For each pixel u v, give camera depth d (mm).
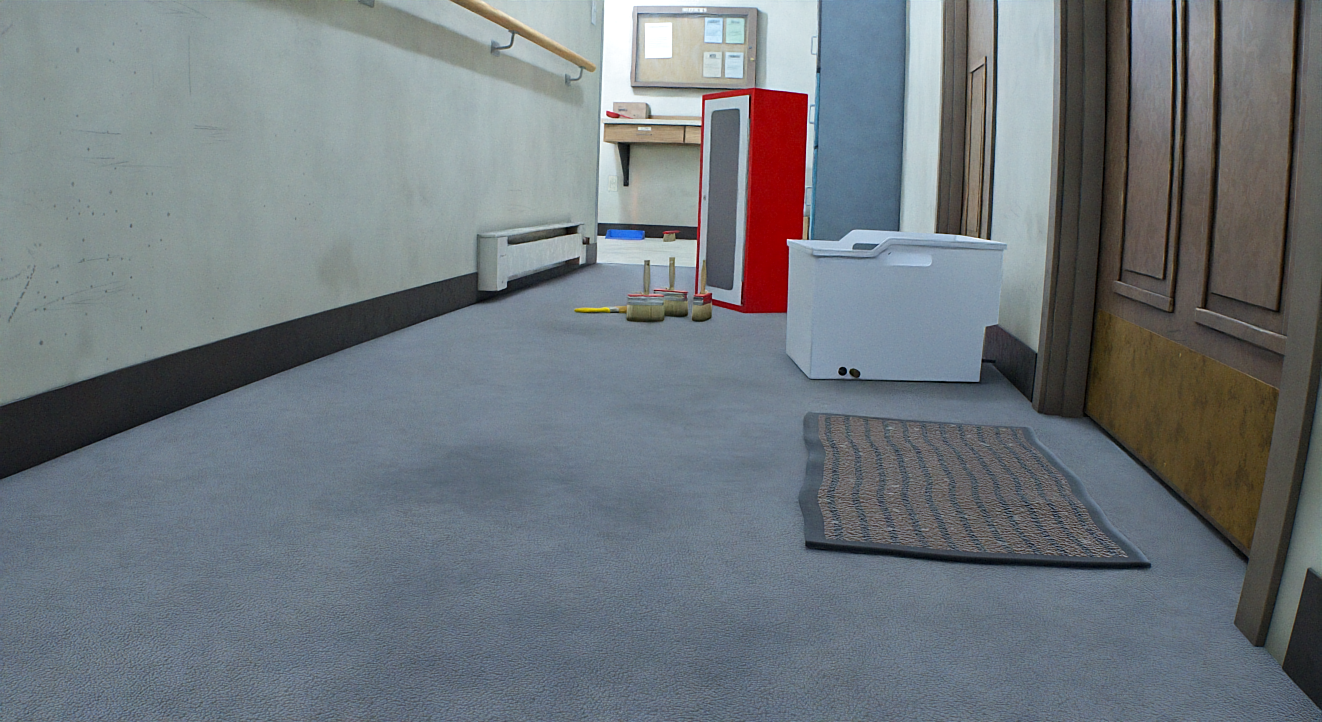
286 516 1053
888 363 1966
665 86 6862
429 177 2560
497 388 1783
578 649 782
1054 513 1122
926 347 1959
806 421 1582
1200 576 921
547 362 2058
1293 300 731
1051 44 1690
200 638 741
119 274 1328
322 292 2015
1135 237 1404
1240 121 991
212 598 821
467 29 2725
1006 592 904
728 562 984
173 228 1460
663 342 2371
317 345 2002
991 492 1211
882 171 4776
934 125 3493
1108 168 1565
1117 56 1489
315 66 1874
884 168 4771
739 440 1472
